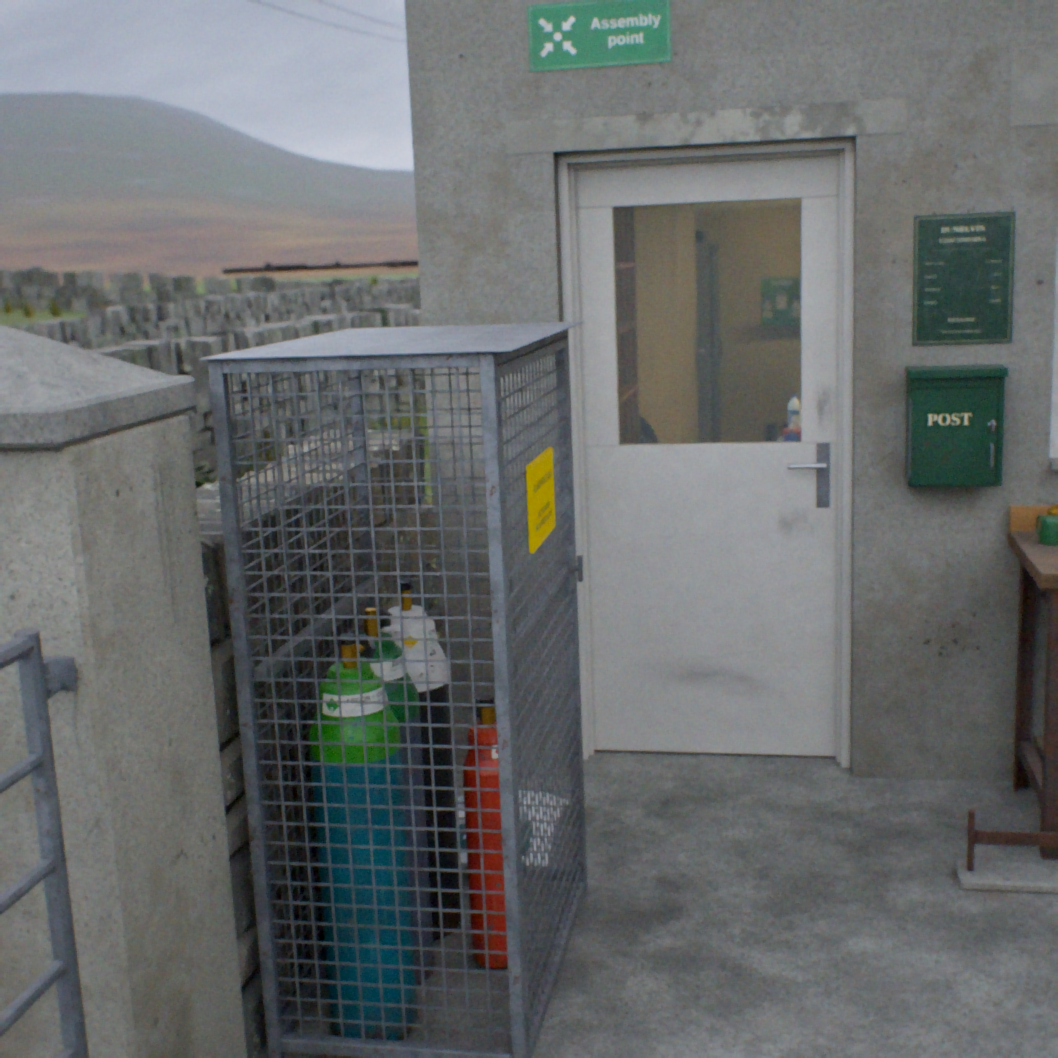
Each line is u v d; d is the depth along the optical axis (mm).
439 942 3669
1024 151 4176
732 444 4691
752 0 4228
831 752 4849
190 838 2802
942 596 4496
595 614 4902
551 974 3396
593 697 4968
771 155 4441
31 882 2304
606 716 4974
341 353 2789
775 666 4822
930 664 4549
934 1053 3080
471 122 4458
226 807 3055
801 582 4744
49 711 2440
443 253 4563
